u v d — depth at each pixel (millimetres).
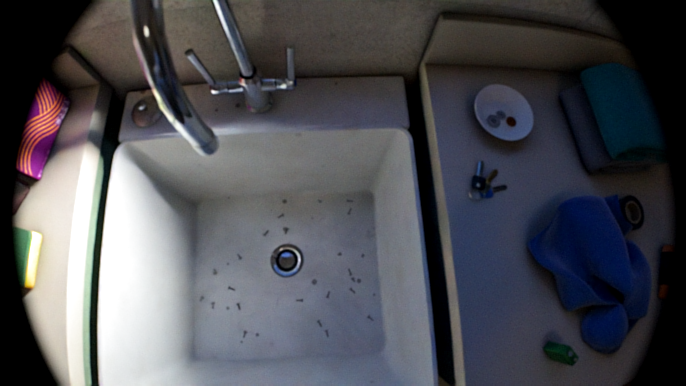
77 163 439
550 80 512
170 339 624
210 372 619
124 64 462
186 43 441
